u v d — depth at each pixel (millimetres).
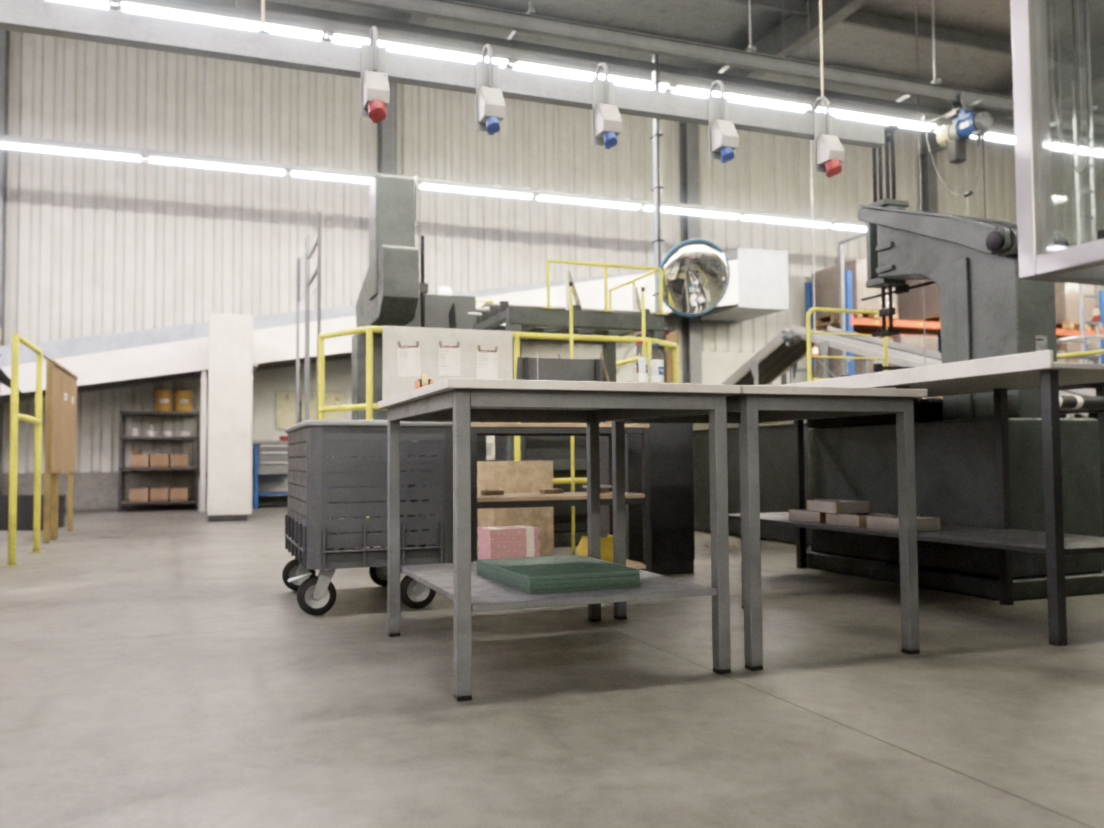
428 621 3632
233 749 2042
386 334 5966
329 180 13384
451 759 1962
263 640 3276
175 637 3346
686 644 3145
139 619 3733
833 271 15345
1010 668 2753
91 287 12187
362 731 2169
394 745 2061
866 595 4212
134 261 12396
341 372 13287
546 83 3758
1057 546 3076
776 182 16075
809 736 2102
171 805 1713
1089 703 2360
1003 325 4221
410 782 1824
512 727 2191
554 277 14544
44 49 12115
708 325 15460
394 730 2175
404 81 3580
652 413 3169
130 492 11848
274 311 13032
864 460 4878
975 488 4175
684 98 3983
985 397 4315
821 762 1923
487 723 2226
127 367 11019
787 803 1697
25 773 1896
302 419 13037
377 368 8418
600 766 1909
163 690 2573
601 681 2635
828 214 16425
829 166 4140
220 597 4316
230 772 1891
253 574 5178
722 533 2732
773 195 16076
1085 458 4230
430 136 13947
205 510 11453
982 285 4337
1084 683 2566
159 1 6883
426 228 13824
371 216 7828
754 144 15940
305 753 2010
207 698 2482
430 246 13871
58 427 7574
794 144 16278
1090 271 1829
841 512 4245
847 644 3122
